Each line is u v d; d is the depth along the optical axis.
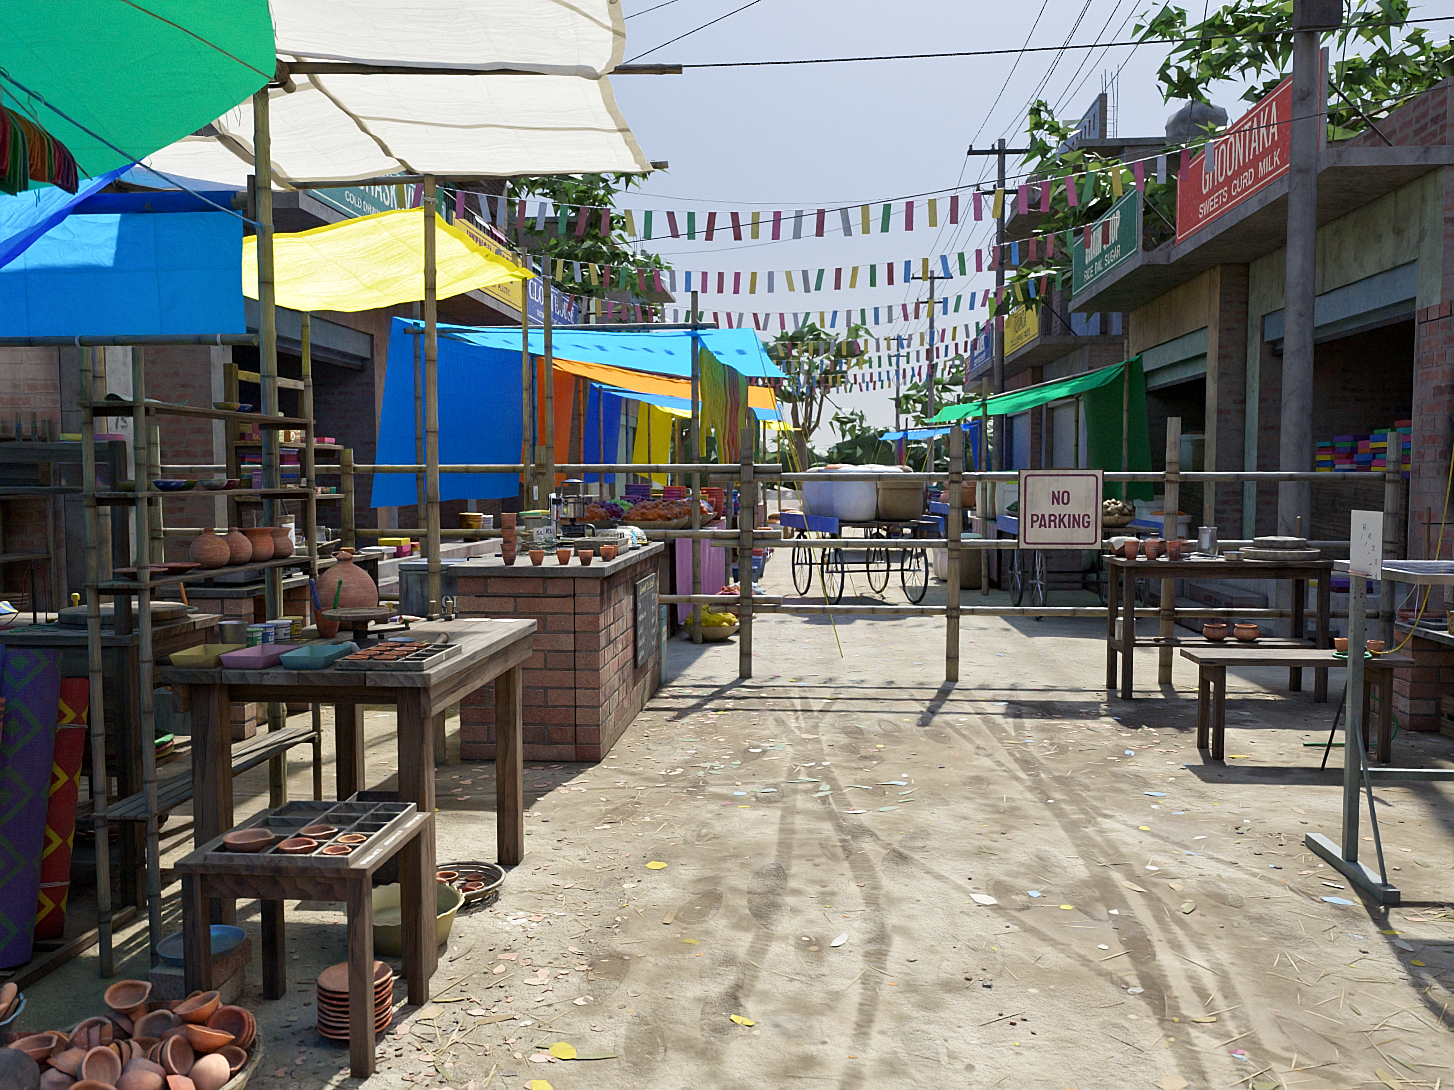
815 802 4.381
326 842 2.441
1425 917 3.234
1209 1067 2.423
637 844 3.886
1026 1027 2.595
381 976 2.567
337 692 2.888
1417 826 4.071
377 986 2.548
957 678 6.975
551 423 6.970
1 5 2.299
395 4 3.023
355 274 5.593
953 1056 2.463
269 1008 2.691
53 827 3.076
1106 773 4.802
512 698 3.644
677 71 3.630
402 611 6.695
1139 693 6.565
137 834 3.290
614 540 5.563
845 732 5.569
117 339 3.870
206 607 5.402
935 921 3.211
